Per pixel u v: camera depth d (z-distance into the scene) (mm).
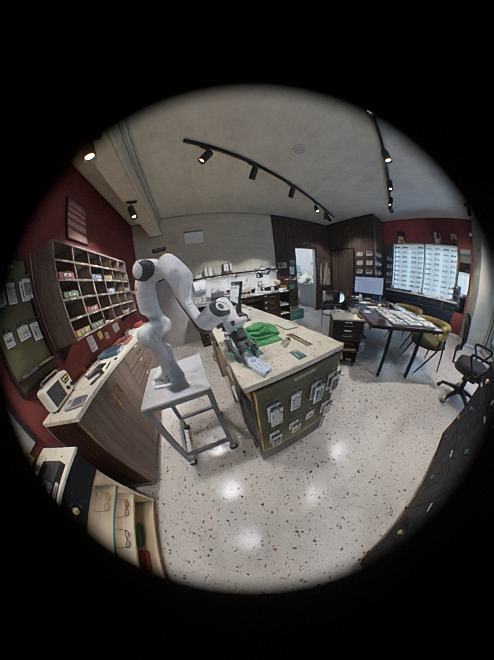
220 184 1561
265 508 597
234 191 1826
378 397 1234
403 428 816
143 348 1457
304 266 5442
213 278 3105
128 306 1410
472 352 1059
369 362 1815
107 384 679
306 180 1523
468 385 697
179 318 3107
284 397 636
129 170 554
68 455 221
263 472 847
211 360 2521
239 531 460
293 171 1322
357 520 373
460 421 333
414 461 524
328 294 2753
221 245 2905
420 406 911
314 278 4342
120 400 763
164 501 599
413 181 693
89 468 284
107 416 572
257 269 3305
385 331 2629
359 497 507
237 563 257
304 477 759
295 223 3329
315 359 642
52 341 446
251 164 1131
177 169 1008
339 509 484
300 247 3693
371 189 1362
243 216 2814
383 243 2868
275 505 609
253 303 3706
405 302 2629
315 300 4621
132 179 668
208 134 596
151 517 427
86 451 388
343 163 961
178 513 536
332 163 1017
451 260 1306
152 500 542
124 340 1199
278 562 252
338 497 561
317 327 3328
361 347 2055
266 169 1276
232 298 1361
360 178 1173
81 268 644
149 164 755
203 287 2989
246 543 384
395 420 923
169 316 2994
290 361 641
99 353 972
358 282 2553
